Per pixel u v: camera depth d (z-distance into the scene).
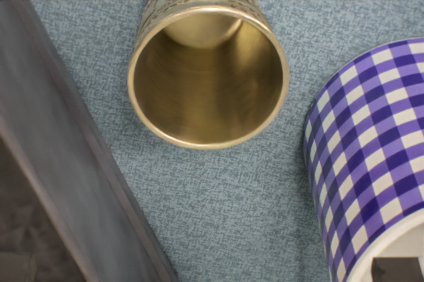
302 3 0.377
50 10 0.373
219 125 0.346
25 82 0.338
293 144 0.408
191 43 0.378
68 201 0.337
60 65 0.378
